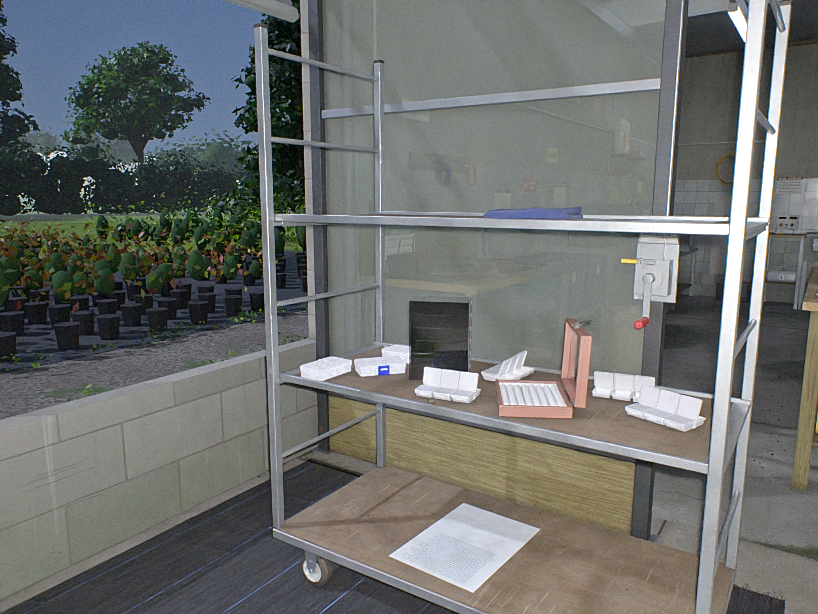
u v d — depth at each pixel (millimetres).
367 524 2084
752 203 7828
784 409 3824
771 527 2451
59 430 2103
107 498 2272
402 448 2916
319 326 3073
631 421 1602
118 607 1961
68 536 2164
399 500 2250
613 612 1644
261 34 1794
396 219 1664
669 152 2095
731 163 7893
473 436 2694
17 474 2003
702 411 1679
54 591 2039
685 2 2012
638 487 2313
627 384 1788
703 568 1323
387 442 2961
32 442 2033
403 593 2033
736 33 7030
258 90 1827
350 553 1914
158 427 2423
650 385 1759
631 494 2348
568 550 1933
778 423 3585
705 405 1727
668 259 2132
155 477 2433
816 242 7034
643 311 2094
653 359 2219
